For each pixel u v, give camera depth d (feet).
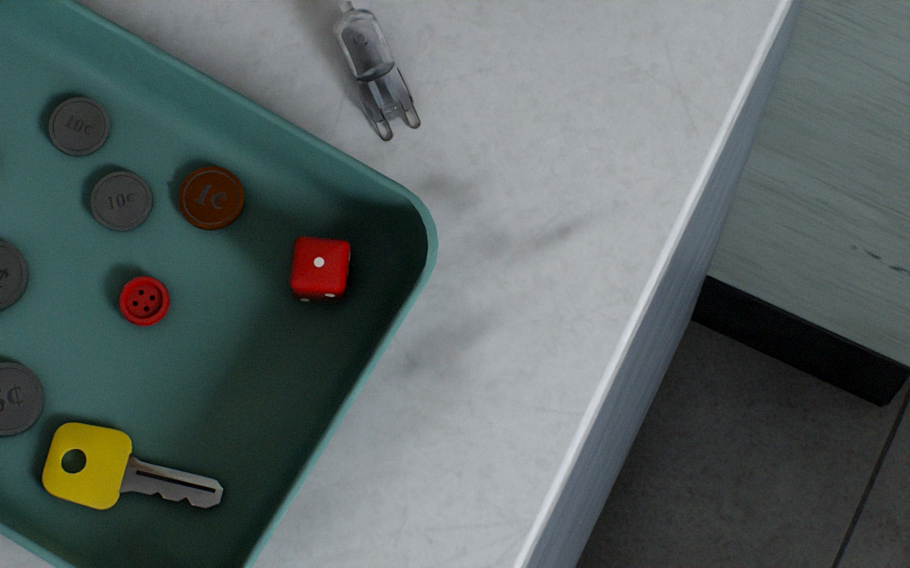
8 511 2.208
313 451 2.165
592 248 2.308
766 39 2.371
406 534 2.230
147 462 2.240
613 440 4.059
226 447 2.244
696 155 2.334
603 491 4.763
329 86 2.355
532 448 2.253
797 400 5.297
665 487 5.243
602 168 2.331
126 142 2.328
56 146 2.322
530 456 2.251
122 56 2.308
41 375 2.263
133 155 2.325
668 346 4.691
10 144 2.328
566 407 2.264
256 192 2.314
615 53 2.364
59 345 2.271
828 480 5.247
